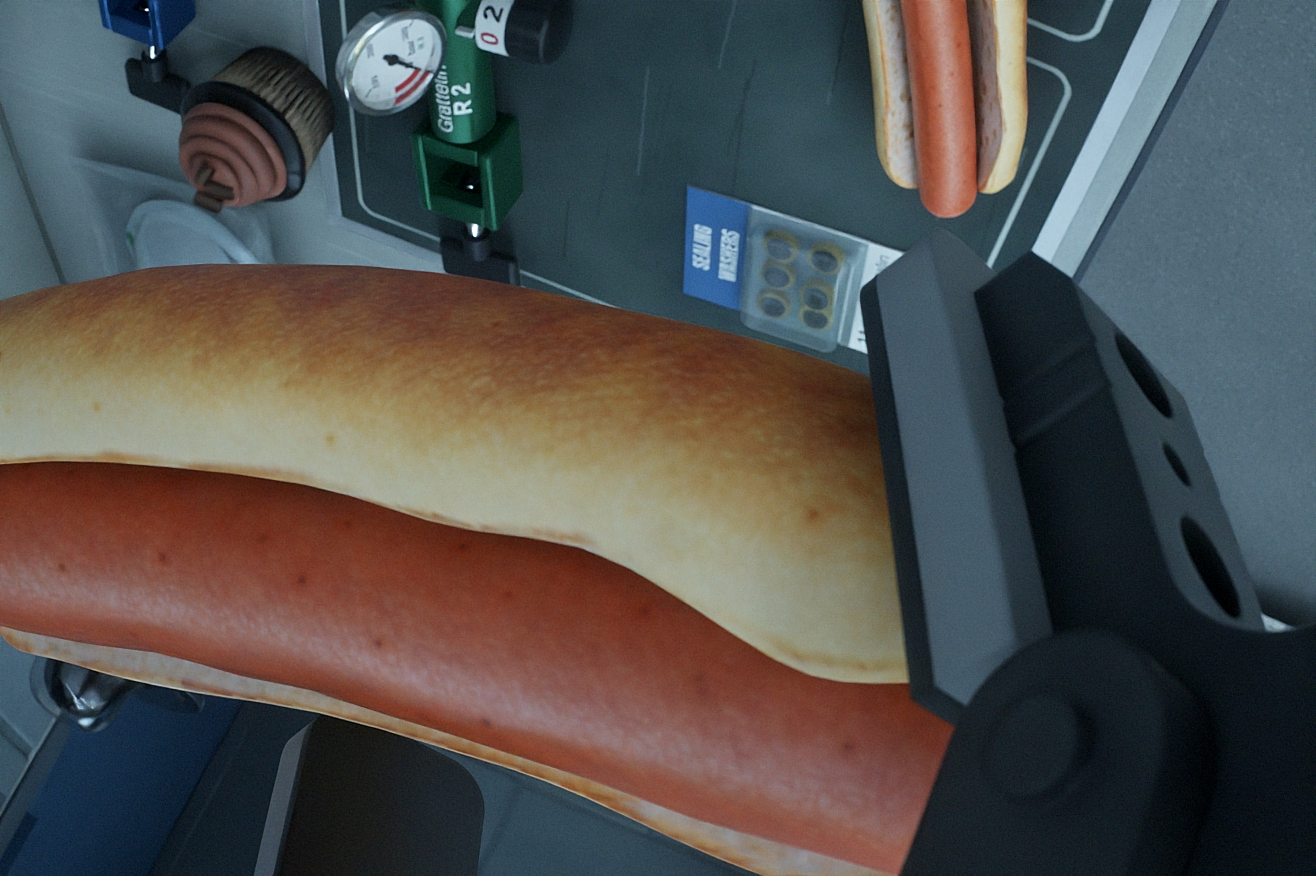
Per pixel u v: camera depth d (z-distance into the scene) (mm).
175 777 1710
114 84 567
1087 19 353
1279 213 1401
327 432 92
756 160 456
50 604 112
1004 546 63
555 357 90
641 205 499
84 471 114
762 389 87
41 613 113
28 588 112
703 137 457
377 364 93
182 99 529
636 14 422
